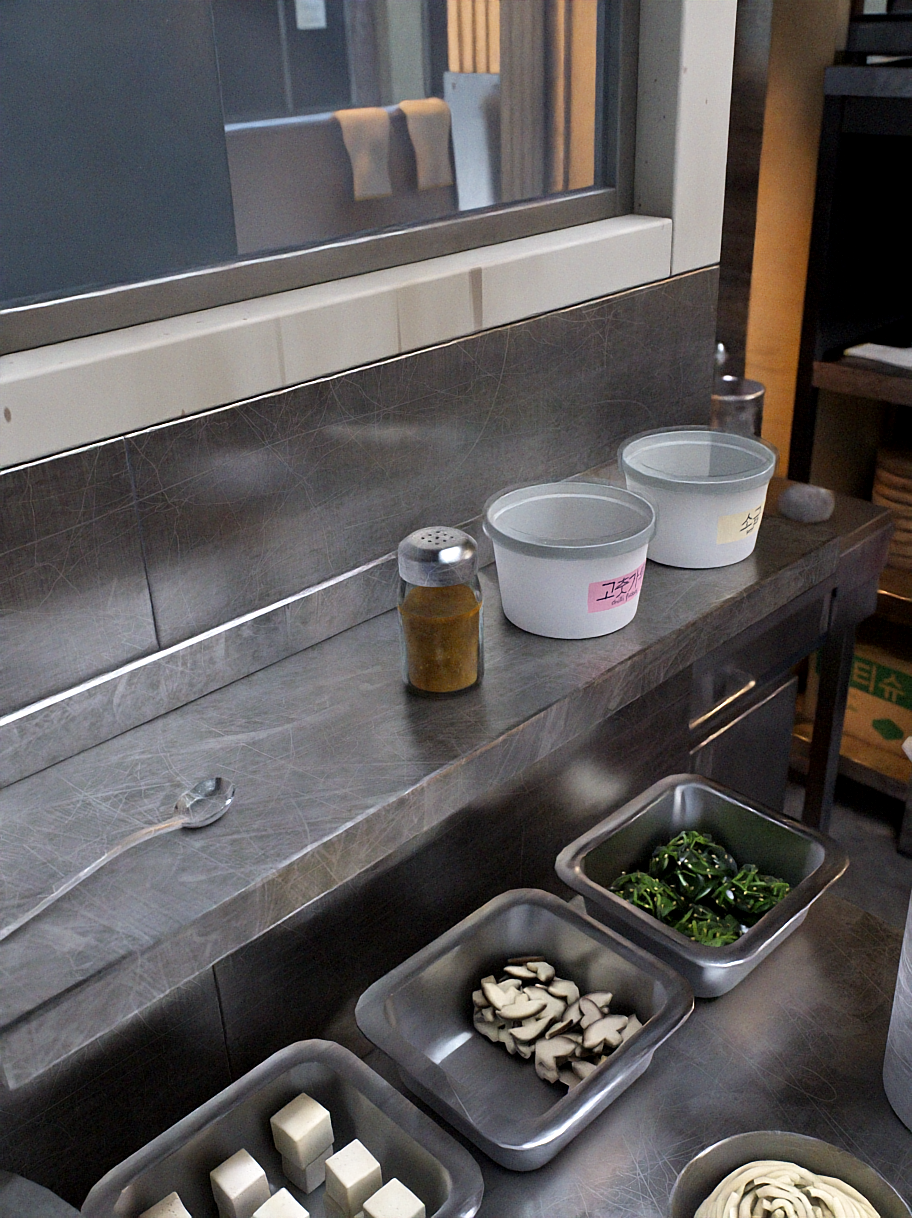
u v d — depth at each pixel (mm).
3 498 532
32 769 579
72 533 561
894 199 2100
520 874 926
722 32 786
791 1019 815
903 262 2196
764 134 2067
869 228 2070
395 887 820
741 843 930
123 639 600
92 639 587
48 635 569
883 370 1980
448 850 850
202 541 616
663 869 905
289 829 535
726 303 2237
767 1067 779
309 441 645
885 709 2255
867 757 2272
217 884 503
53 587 563
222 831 535
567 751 920
